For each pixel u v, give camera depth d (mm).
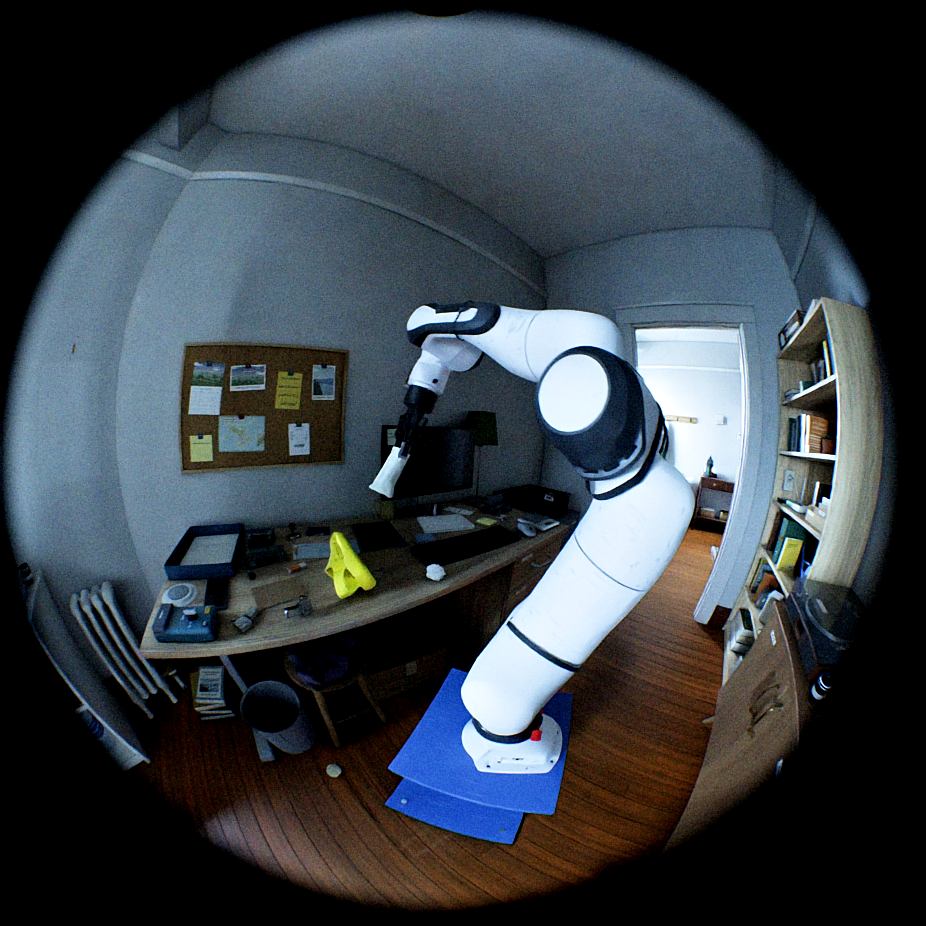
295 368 885
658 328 1303
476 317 340
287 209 645
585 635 197
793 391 471
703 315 960
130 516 455
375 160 784
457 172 954
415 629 1225
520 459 1944
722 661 606
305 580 610
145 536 506
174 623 250
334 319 956
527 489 1787
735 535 905
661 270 1114
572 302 1760
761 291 540
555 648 205
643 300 1297
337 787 324
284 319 817
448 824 232
